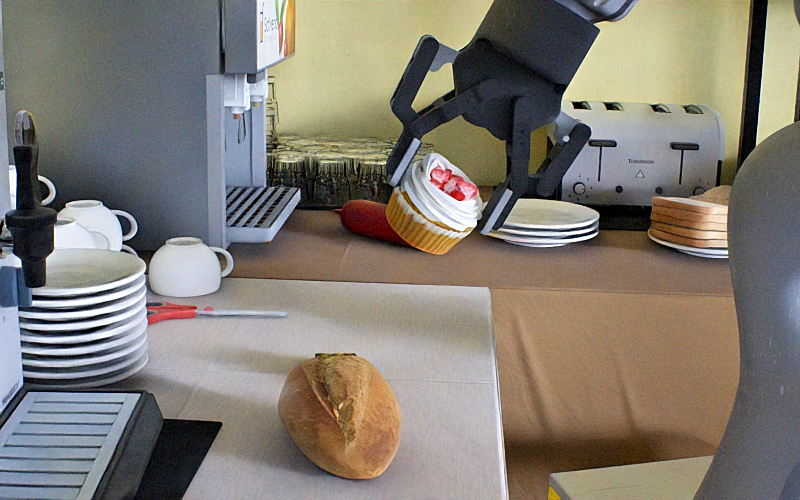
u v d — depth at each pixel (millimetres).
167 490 868
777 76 2130
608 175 1894
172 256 1397
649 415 1508
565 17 721
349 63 2175
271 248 1652
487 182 2217
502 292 1477
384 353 1207
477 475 916
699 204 1634
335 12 2152
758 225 1049
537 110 764
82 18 1497
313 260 1589
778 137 1056
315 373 928
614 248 1699
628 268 1583
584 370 1496
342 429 892
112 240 1378
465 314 1352
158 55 1504
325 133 2212
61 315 1016
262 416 1028
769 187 1036
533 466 1536
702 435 1511
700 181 1886
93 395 985
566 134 773
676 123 1888
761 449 1081
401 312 1355
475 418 1035
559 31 724
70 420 929
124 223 1565
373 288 1455
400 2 2140
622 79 2151
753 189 1053
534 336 1490
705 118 1899
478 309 1374
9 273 928
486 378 1139
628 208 1907
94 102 1525
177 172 1543
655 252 1680
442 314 1350
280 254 1618
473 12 2137
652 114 1910
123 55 1507
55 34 1505
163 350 1199
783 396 1060
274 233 1619
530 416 1518
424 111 778
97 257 1147
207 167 1538
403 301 1400
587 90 2160
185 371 1138
